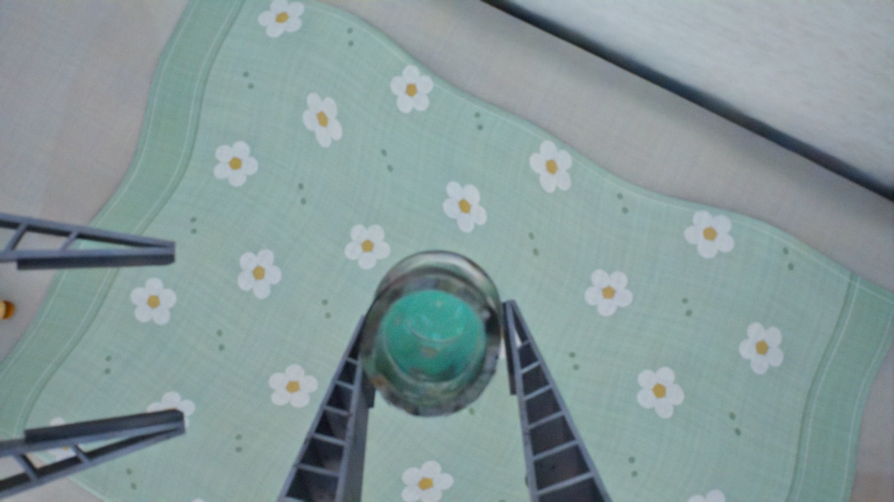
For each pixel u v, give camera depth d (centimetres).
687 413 46.8
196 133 49.9
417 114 49.2
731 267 47.4
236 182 49.5
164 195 49.6
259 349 48.5
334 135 49.4
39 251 13.6
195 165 49.7
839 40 35.6
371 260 48.6
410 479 47.3
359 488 17.1
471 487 47.1
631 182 48.3
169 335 48.8
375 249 48.6
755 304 47.2
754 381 46.8
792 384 46.6
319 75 49.8
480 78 49.4
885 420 46.3
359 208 48.9
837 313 46.8
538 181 48.5
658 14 42.2
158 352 48.8
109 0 51.2
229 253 49.1
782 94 43.9
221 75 50.1
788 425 46.4
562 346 47.5
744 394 46.7
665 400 46.9
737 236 47.5
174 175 49.7
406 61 49.5
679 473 46.5
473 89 49.4
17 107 50.8
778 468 46.2
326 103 49.6
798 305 47.0
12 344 49.5
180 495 47.9
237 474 47.8
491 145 48.8
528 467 15.3
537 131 48.7
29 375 49.0
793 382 46.6
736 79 45.1
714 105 50.3
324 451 17.2
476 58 49.6
